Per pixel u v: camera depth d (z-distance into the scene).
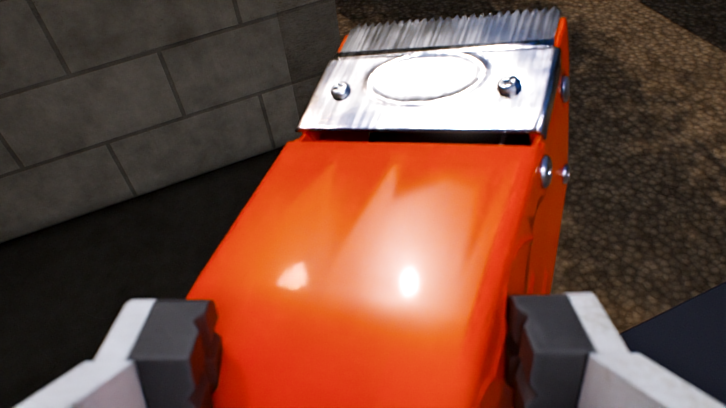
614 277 1.336
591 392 0.090
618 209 1.468
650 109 1.707
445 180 0.122
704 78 1.778
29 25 1.216
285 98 1.590
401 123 0.142
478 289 0.101
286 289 0.114
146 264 1.454
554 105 0.140
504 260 0.106
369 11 2.220
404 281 0.106
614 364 0.086
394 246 0.113
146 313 0.099
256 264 0.122
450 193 0.119
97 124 1.424
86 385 0.084
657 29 1.972
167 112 1.477
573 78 1.836
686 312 0.360
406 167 0.128
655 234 1.406
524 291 0.119
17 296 1.423
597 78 1.825
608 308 1.285
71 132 1.411
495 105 0.134
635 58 1.876
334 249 0.117
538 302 0.100
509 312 0.104
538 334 0.093
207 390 0.099
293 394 0.100
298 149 0.147
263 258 0.122
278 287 0.115
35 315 1.380
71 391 0.083
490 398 0.101
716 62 1.825
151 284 1.410
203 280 0.124
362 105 0.151
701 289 1.295
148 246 1.493
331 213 0.125
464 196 0.117
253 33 1.426
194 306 0.100
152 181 1.600
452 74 0.146
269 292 0.115
